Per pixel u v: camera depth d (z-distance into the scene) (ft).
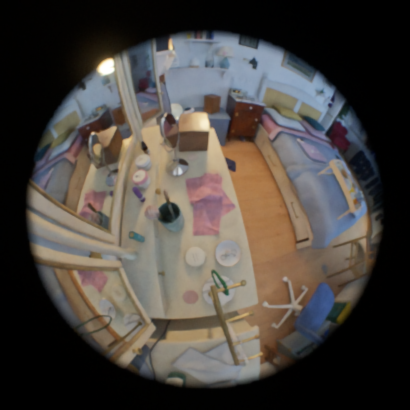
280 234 4.115
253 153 5.683
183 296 1.216
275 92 3.777
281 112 4.008
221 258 1.404
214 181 1.819
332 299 1.632
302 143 3.558
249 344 0.773
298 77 2.587
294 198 3.938
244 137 5.943
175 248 1.450
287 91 3.512
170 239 1.490
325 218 2.563
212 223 1.583
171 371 0.545
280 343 2.037
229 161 5.183
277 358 1.744
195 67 2.496
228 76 3.370
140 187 1.378
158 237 1.451
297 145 3.523
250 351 0.722
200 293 1.253
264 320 2.863
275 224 4.263
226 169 1.952
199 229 1.553
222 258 1.407
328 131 4.852
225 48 1.735
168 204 1.276
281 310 2.974
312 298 1.783
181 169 1.848
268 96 4.080
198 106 4.838
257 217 4.342
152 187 1.444
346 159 7.902
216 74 3.277
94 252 0.567
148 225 1.261
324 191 2.790
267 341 2.436
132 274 1.045
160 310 0.923
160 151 2.014
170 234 1.514
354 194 1.978
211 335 0.949
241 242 1.512
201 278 1.326
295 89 3.244
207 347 0.771
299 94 3.452
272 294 3.258
